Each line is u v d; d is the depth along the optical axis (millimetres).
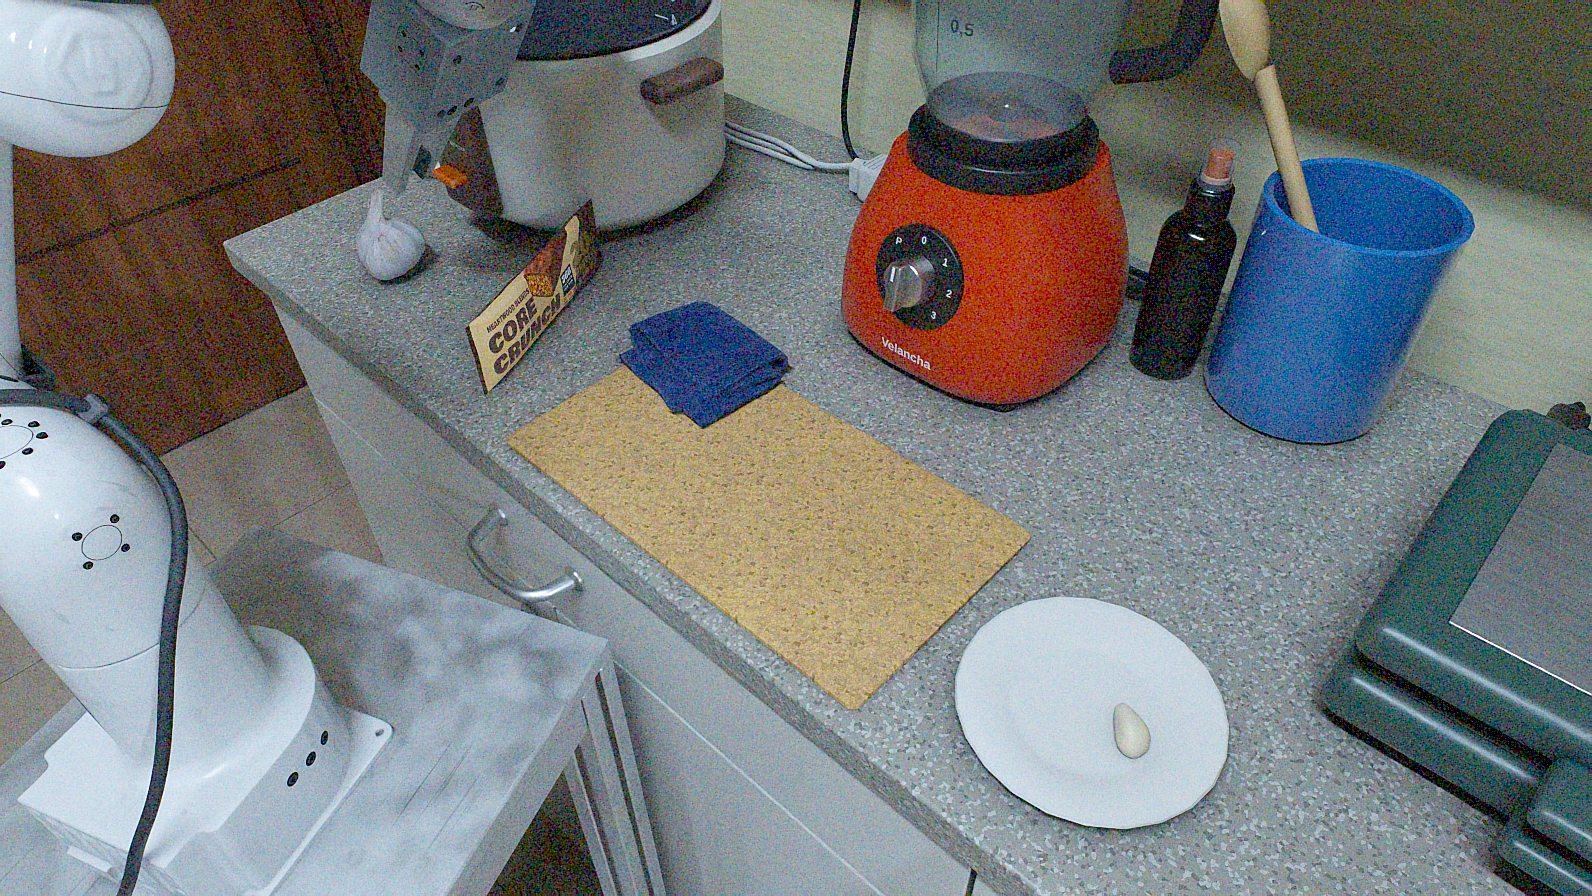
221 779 552
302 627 720
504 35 634
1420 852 487
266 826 566
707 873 922
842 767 596
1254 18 619
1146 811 493
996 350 683
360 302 839
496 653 700
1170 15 756
